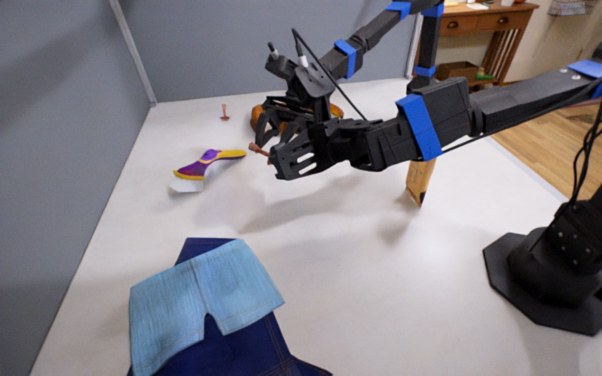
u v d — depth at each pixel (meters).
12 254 0.466
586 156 0.363
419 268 0.589
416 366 0.458
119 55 0.955
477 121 0.299
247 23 1.073
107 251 0.640
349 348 0.480
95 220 0.696
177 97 1.197
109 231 0.683
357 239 0.648
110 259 0.624
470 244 0.630
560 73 0.304
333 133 0.385
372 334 0.496
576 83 0.286
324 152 0.397
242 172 0.838
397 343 0.484
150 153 0.923
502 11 2.196
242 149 0.926
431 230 0.661
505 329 0.496
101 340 0.500
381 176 0.809
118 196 0.774
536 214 0.690
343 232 0.664
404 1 0.622
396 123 0.311
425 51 0.778
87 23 0.790
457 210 0.706
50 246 0.546
